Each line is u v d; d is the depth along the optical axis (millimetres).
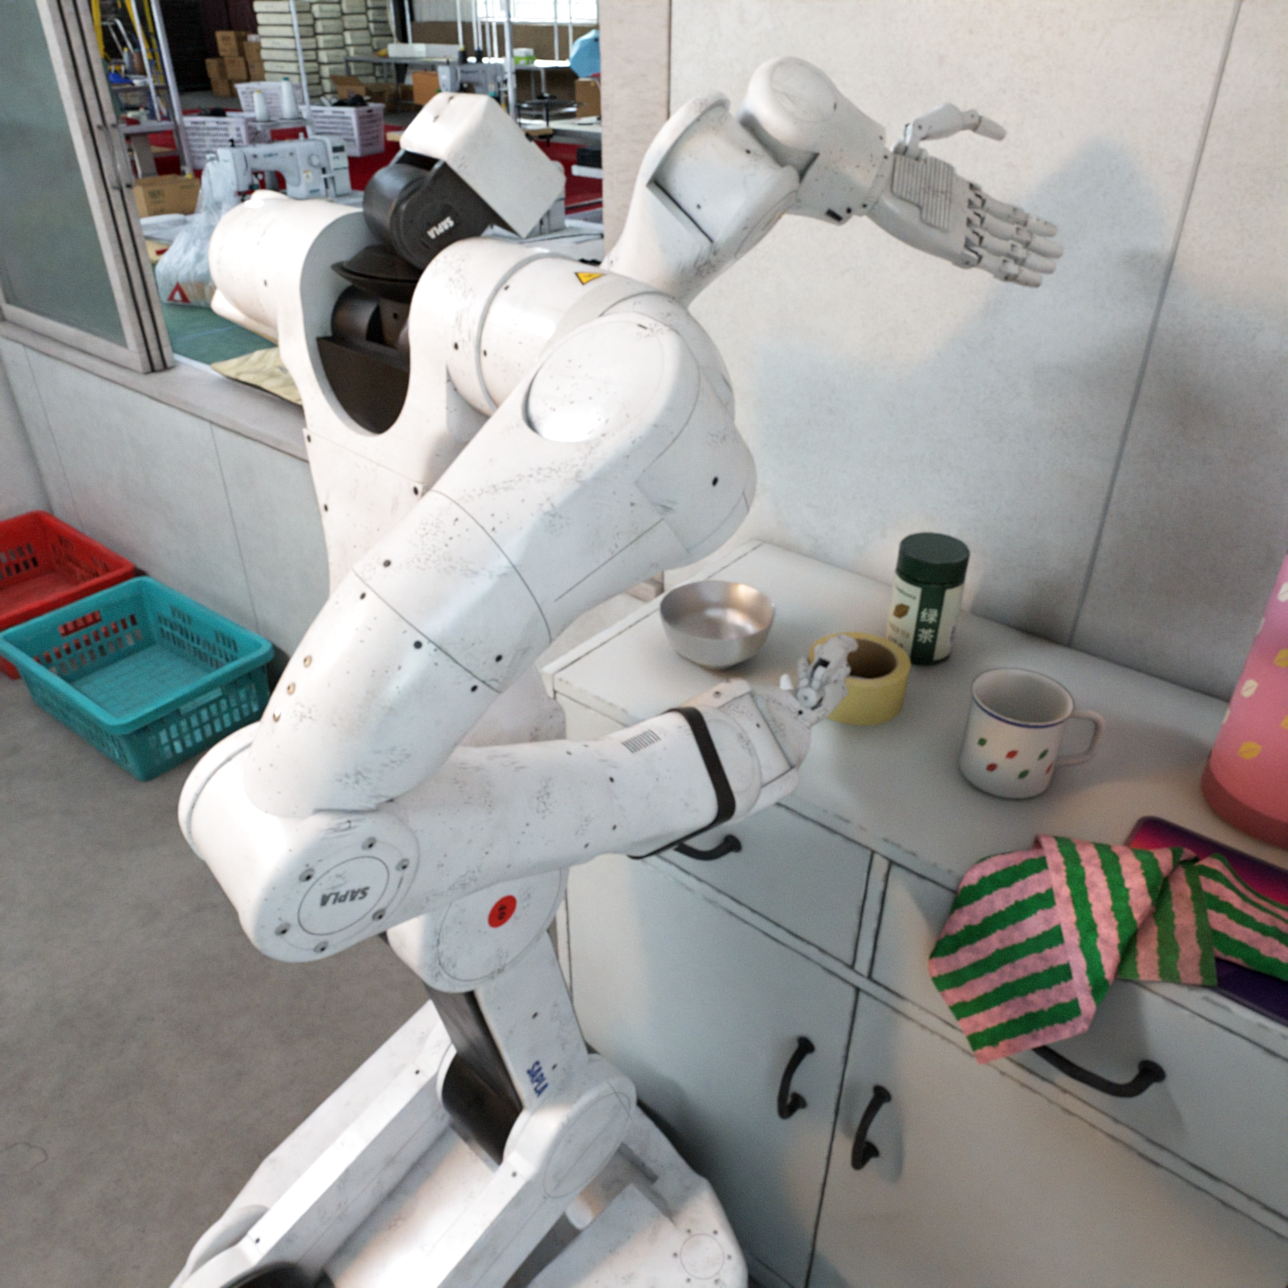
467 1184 1129
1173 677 1112
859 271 1150
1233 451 981
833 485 1292
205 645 2664
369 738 452
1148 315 979
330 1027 1788
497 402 577
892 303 1140
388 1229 1113
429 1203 1123
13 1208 1517
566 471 457
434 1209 1118
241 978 1877
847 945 994
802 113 749
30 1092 1679
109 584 2768
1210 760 946
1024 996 843
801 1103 1150
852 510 1289
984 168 1019
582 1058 1072
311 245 661
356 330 672
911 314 1132
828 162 773
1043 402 1079
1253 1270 838
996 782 941
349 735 451
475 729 717
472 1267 998
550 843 589
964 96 1003
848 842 934
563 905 1317
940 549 1093
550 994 978
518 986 933
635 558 493
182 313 2898
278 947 468
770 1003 1116
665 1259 1099
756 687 815
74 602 2644
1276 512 979
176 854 2148
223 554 2530
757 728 766
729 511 520
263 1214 1069
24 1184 1548
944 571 1072
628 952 1262
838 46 1060
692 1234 1121
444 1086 1111
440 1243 993
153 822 2231
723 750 704
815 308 1204
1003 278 846
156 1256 1460
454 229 598
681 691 1095
